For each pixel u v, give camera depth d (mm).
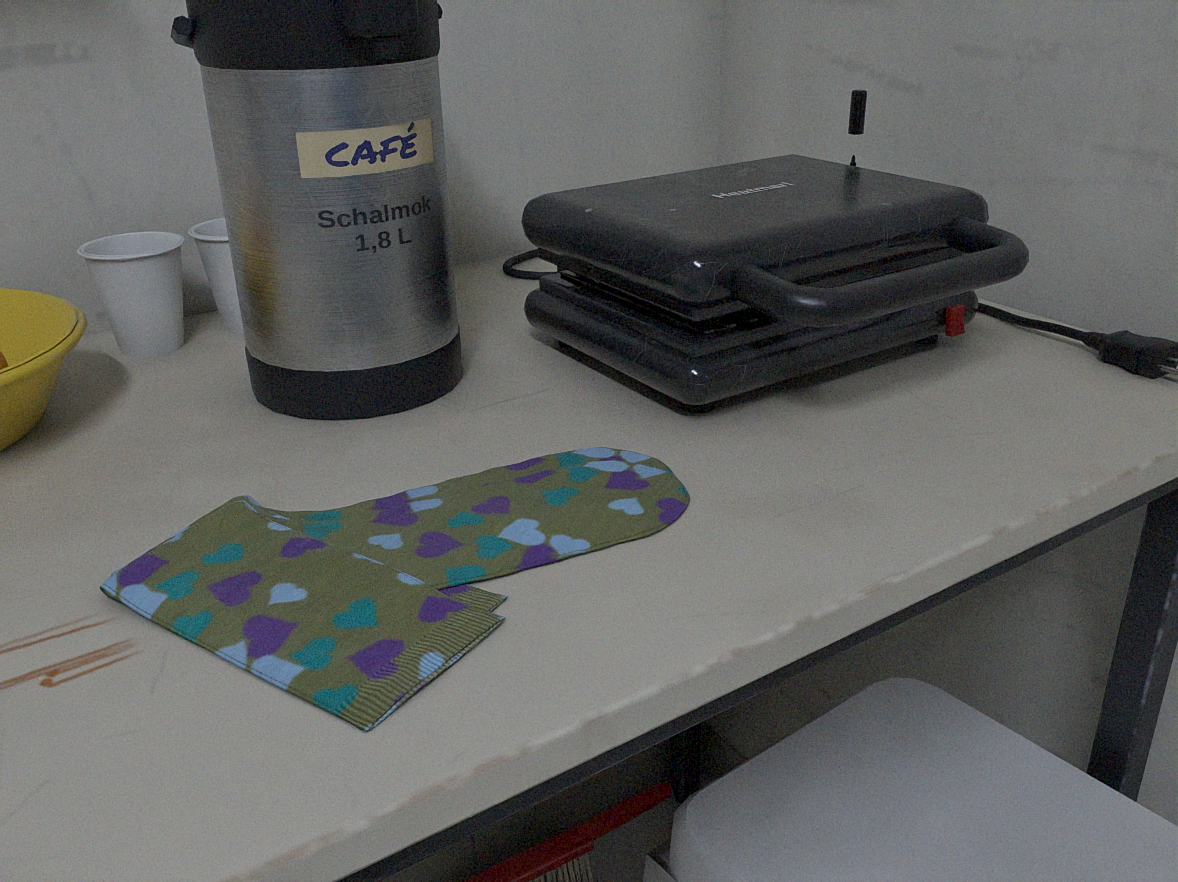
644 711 422
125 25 772
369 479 591
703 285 606
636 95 1036
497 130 966
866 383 703
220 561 498
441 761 386
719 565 503
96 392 716
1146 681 763
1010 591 940
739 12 1040
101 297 760
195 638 453
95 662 444
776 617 463
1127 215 766
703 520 542
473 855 1263
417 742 395
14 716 414
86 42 762
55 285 805
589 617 466
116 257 732
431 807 375
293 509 561
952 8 843
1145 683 764
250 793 373
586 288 737
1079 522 569
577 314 722
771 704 1285
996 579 949
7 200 768
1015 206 840
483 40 929
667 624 460
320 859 355
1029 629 933
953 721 848
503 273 954
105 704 419
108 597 488
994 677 980
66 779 382
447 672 433
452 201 965
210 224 821
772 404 675
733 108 1081
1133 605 756
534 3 944
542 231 721
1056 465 590
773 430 639
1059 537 625
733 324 654
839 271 668
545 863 1224
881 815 759
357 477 594
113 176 802
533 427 650
